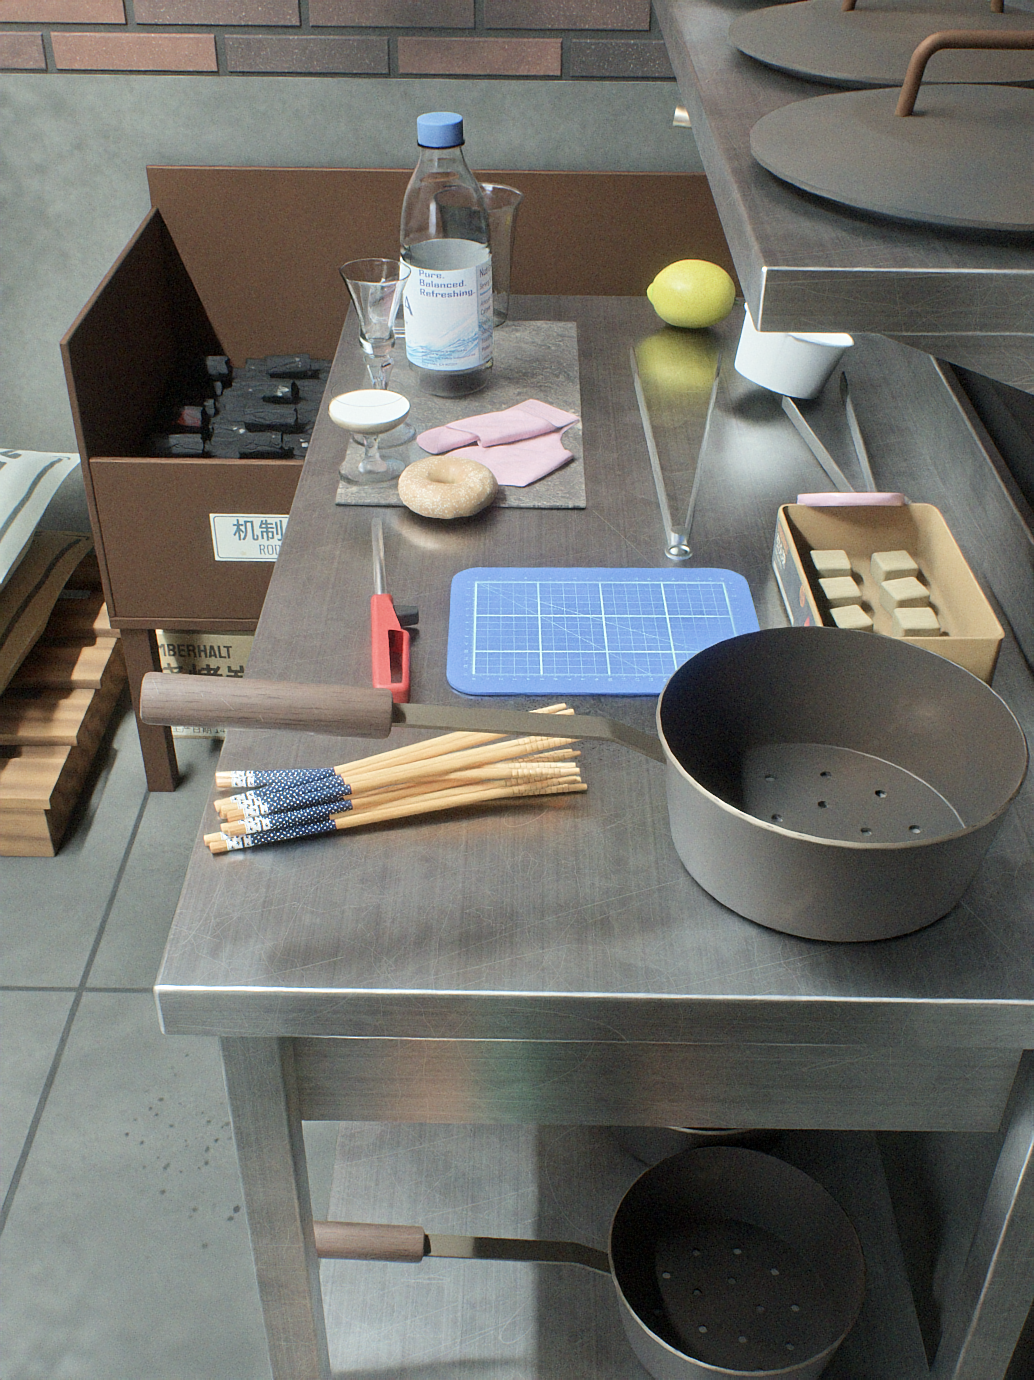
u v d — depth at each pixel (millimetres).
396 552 1232
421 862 919
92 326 1899
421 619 1148
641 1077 955
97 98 2166
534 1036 849
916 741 981
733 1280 1350
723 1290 1338
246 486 1909
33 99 2168
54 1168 1678
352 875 909
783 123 707
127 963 1936
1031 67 809
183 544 1961
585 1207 1411
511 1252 1254
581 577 1195
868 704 993
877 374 1542
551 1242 1268
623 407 1469
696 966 849
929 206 613
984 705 927
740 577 1197
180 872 2082
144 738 2165
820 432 1427
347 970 844
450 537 1253
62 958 1944
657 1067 949
